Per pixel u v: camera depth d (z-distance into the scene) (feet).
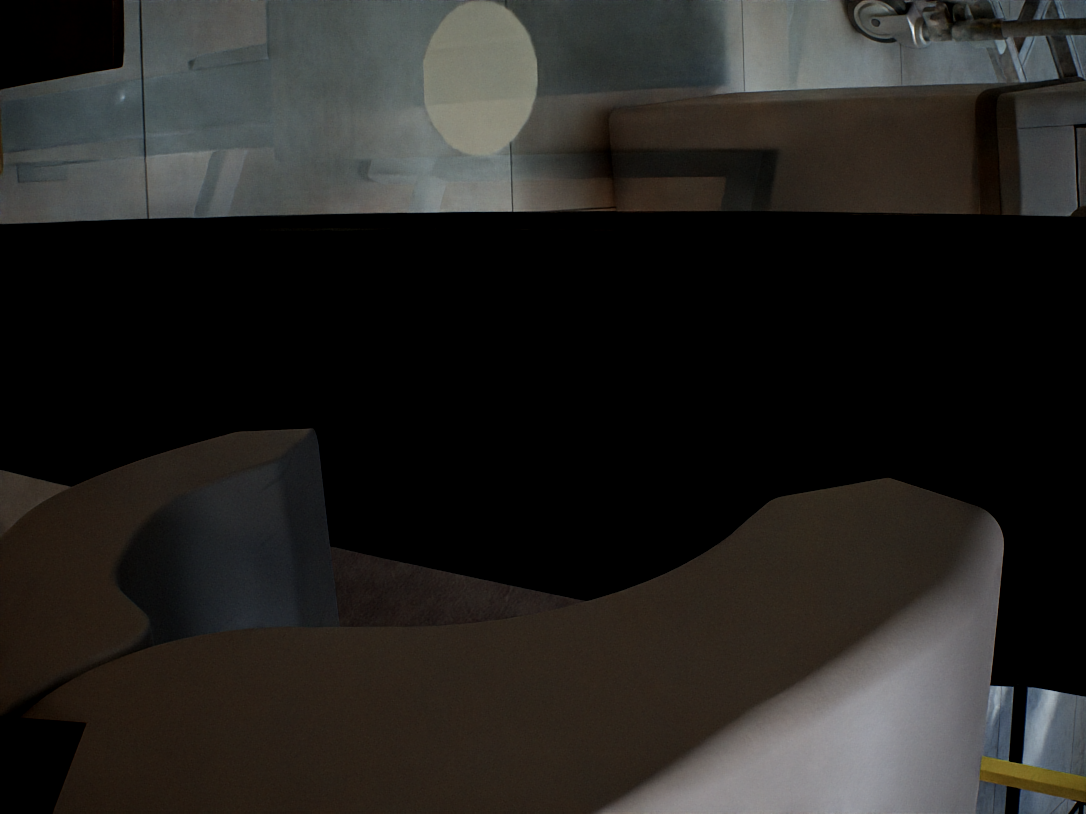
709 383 1.140
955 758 0.485
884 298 1.146
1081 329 1.043
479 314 1.428
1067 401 0.952
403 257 1.484
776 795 0.375
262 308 1.642
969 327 1.102
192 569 0.539
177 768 0.354
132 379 1.650
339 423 1.425
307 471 0.650
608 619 0.420
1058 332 1.055
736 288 1.235
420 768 0.353
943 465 1.020
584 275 1.338
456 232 1.433
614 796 0.339
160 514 0.512
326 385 1.430
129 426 1.669
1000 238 1.078
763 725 0.368
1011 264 1.072
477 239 1.416
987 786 11.751
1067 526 0.964
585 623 0.419
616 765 0.351
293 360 1.457
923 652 0.423
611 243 1.312
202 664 0.403
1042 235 1.113
